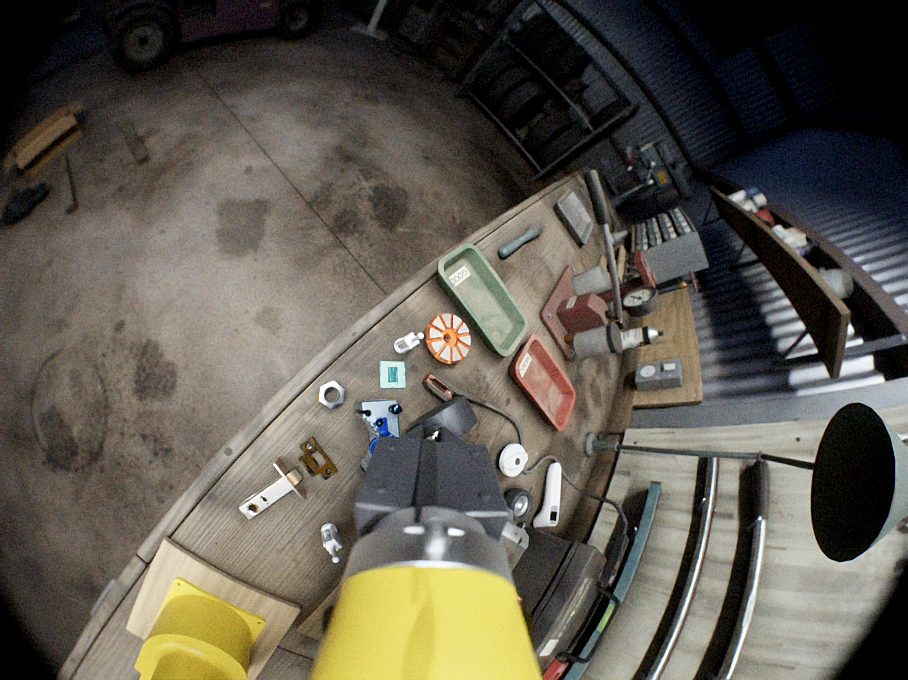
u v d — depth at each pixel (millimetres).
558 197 782
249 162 983
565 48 1294
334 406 275
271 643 151
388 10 1630
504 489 406
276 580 196
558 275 632
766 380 371
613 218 1237
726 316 618
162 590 104
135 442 554
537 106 2183
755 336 469
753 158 909
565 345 562
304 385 275
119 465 479
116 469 464
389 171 1504
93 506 332
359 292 1264
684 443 412
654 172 1271
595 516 465
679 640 135
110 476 435
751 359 443
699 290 831
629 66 1323
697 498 304
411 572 62
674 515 320
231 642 101
